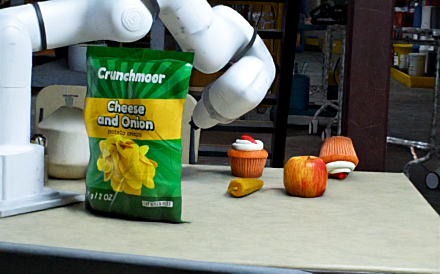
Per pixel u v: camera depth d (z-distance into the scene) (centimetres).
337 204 176.2
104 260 91.9
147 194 155.2
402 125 925.8
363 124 247.1
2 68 161.1
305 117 958.8
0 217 155.8
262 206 172.2
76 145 187.0
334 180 199.3
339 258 139.8
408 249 146.3
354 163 199.8
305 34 2114.3
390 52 245.0
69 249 93.2
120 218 159.1
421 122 954.2
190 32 174.4
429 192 606.2
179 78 153.3
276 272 88.8
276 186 190.7
